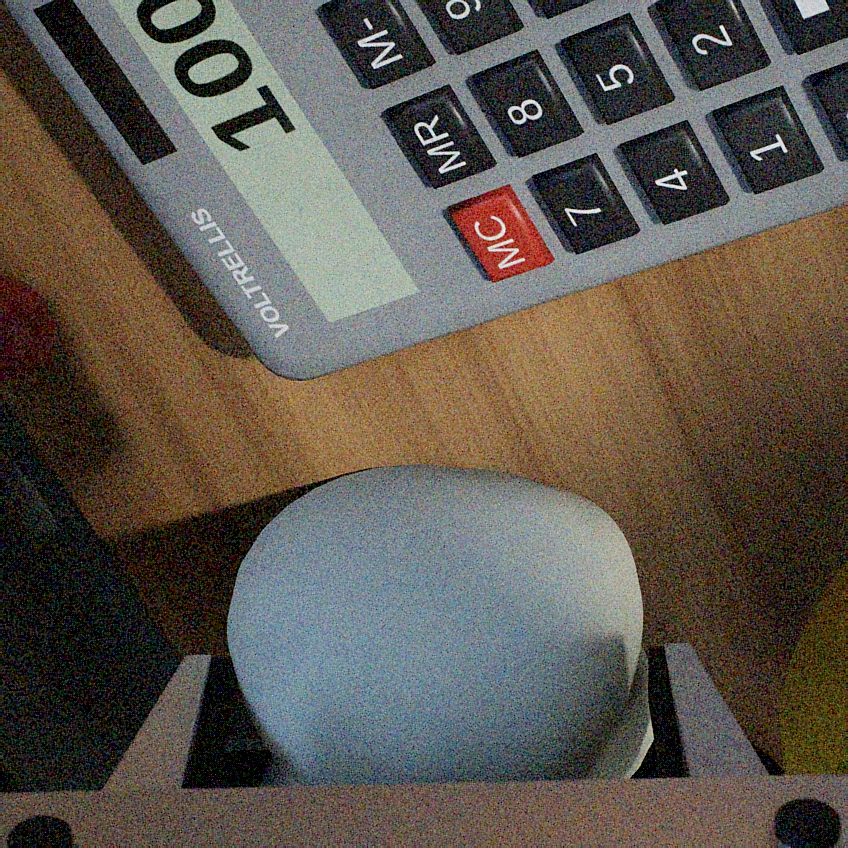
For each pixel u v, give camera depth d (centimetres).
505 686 23.5
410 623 24.0
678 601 43.6
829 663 36.7
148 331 42.5
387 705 23.7
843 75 32.4
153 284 41.6
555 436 41.4
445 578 24.3
